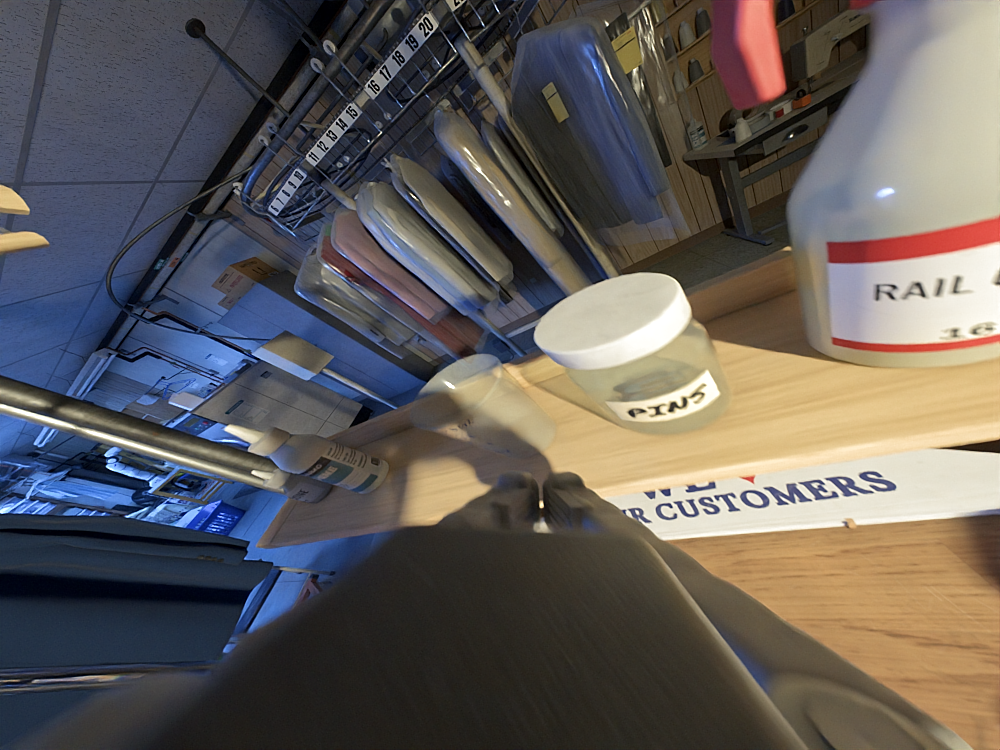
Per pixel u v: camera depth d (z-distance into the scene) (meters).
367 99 1.222
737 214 1.855
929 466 0.217
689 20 1.438
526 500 0.136
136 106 1.218
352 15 1.366
